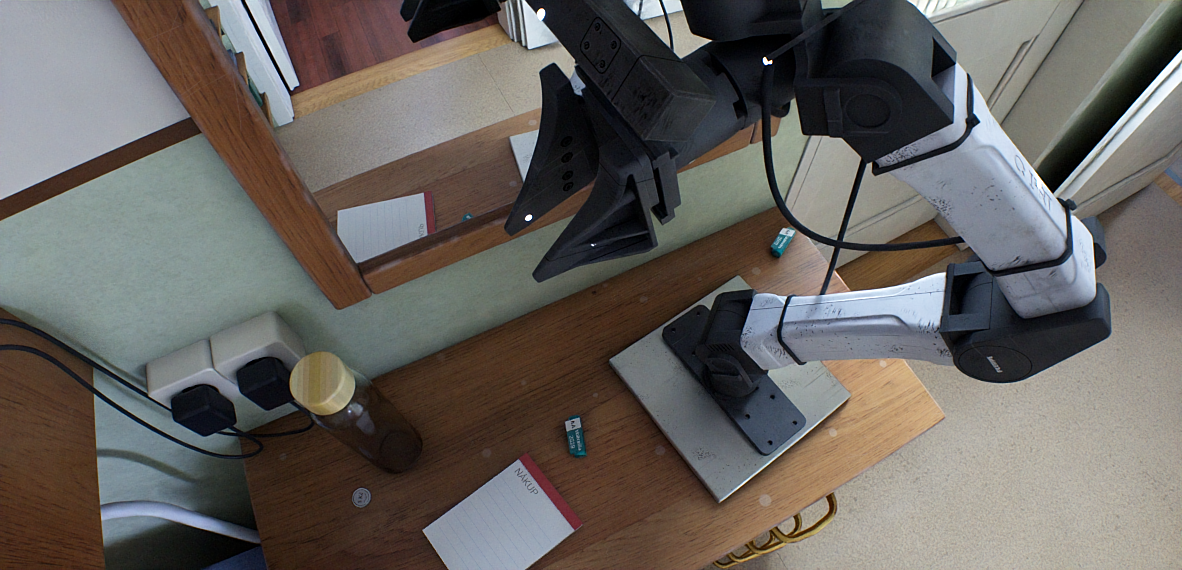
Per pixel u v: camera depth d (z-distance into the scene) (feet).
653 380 2.373
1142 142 4.476
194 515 2.078
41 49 0.934
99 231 1.294
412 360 2.481
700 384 2.357
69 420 1.402
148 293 1.522
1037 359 1.256
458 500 2.173
